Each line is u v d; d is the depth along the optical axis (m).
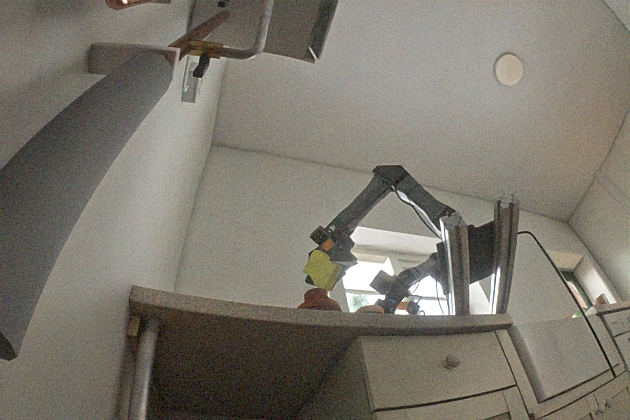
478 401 0.584
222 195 1.879
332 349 0.704
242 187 1.991
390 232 2.055
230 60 1.954
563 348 0.735
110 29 0.268
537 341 0.739
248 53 0.344
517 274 2.068
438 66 2.085
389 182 0.994
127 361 0.546
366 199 1.041
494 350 0.712
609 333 0.865
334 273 0.791
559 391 0.607
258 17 0.635
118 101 0.155
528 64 2.072
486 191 2.801
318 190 2.188
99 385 0.370
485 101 2.264
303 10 0.635
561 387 0.618
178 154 0.943
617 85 2.150
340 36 1.928
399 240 2.106
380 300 1.058
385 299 1.090
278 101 2.162
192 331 0.620
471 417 0.549
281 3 0.621
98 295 0.384
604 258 2.598
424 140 2.439
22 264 0.074
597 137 2.525
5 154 0.151
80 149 0.117
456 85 2.178
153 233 0.748
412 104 2.253
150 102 0.196
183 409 0.906
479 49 2.008
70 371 0.274
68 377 0.266
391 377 0.603
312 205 2.040
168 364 0.705
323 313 0.663
